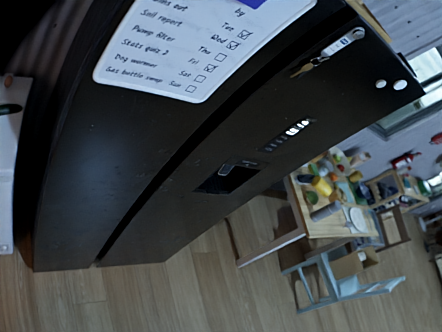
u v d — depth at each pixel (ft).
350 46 2.028
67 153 1.989
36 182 3.201
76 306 4.566
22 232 3.990
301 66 2.143
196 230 5.026
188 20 1.355
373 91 2.721
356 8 2.283
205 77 1.902
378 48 2.104
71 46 2.338
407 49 4.981
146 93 1.840
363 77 2.467
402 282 15.646
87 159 2.207
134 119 2.045
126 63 1.462
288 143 3.303
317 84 2.425
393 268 15.322
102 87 1.571
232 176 4.031
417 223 21.209
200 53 1.660
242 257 7.831
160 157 2.704
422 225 21.784
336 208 6.288
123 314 5.289
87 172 2.377
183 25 1.378
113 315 5.116
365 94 2.745
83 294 4.752
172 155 2.757
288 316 8.761
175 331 6.057
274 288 8.727
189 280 6.758
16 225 3.903
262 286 8.412
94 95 1.598
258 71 2.244
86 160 2.212
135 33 1.273
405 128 8.626
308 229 6.441
